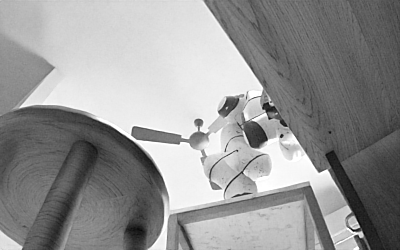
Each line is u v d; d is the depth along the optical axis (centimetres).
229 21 59.5
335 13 59.0
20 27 250.5
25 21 248.1
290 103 69.8
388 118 73.0
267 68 65.1
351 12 58.9
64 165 31.4
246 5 57.9
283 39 61.8
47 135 35.3
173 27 259.8
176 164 338.9
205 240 88.6
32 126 34.5
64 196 27.1
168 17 255.0
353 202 63.5
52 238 22.8
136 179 39.3
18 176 38.6
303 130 73.9
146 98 294.9
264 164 115.0
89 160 33.8
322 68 65.5
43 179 38.9
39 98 235.0
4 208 41.8
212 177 114.7
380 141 80.1
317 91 68.4
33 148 36.2
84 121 35.3
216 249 91.1
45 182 39.2
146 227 44.3
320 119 72.4
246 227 86.1
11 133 34.9
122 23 255.6
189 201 369.9
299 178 357.4
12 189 39.8
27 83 279.9
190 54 273.5
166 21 256.7
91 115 36.6
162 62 276.4
